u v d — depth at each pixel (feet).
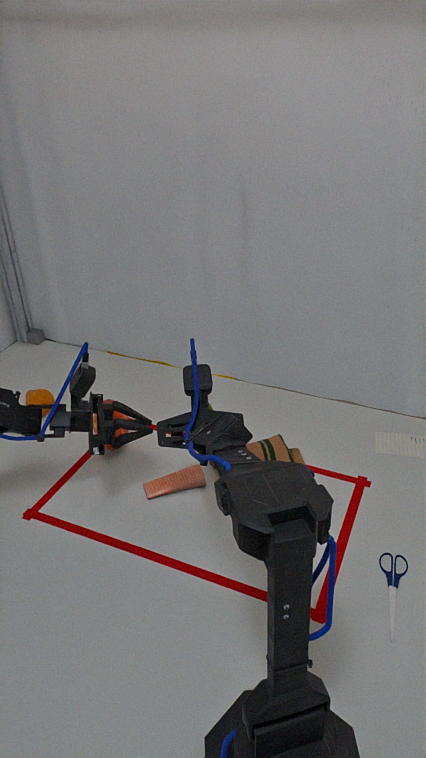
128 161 4.588
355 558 3.502
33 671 2.964
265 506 1.842
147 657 3.006
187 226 4.666
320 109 3.841
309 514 1.838
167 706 2.796
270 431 4.570
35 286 5.692
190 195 4.528
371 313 4.413
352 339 4.589
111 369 5.433
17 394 3.241
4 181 5.184
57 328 5.824
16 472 4.244
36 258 5.493
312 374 4.878
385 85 3.624
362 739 2.653
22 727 2.740
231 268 4.702
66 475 4.198
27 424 3.266
